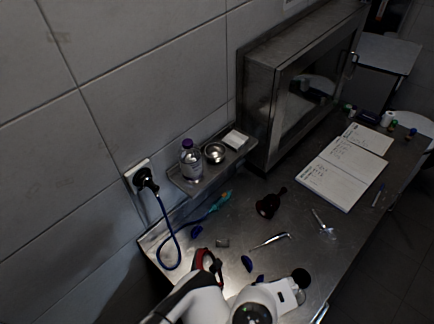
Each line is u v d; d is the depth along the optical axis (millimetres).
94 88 610
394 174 1271
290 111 1460
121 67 631
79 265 874
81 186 721
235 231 1136
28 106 532
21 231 660
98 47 571
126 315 1293
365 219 1136
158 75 719
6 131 527
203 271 592
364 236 1090
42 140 585
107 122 679
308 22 1049
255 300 508
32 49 490
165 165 931
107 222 866
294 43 955
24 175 596
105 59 595
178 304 492
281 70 857
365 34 2117
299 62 918
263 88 947
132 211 928
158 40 665
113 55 603
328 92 1474
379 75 1862
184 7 671
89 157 693
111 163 755
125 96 678
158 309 469
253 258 1060
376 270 1852
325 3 1144
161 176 946
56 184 664
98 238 873
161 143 860
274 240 1086
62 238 765
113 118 686
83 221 789
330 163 1321
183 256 1081
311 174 1282
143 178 821
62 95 568
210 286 567
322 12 1098
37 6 464
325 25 1026
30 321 842
